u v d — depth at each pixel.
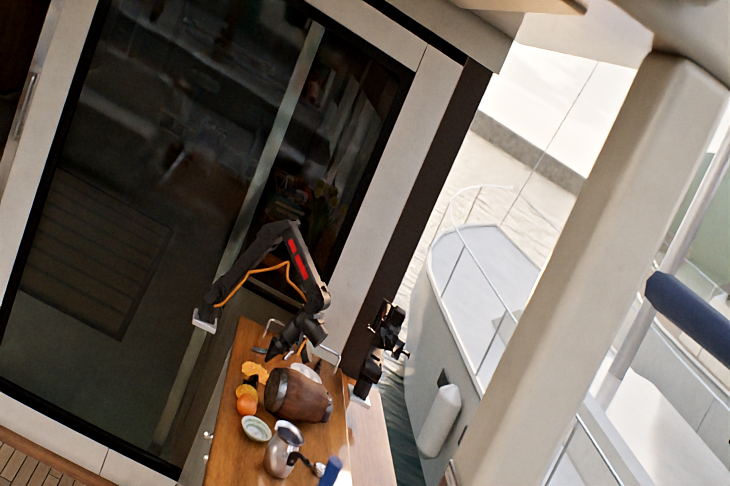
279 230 2.381
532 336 1.502
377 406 2.921
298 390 2.234
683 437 6.902
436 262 9.460
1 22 6.179
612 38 1.604
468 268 10.033
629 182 1.382
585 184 1.523
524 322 1.560
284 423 2.037
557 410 1.474
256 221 3.908
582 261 1.424
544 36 2.190
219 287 2.484
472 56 2.769
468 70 2.781
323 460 2.211
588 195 1.492
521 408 1.471
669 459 5.944
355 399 2.664
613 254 1.406
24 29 6.208
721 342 6.062
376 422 2.793
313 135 8.518
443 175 2.867
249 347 2.582
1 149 5.338
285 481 2.008
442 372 7.199
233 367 2.394
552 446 1.492
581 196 1.520
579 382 1.463
